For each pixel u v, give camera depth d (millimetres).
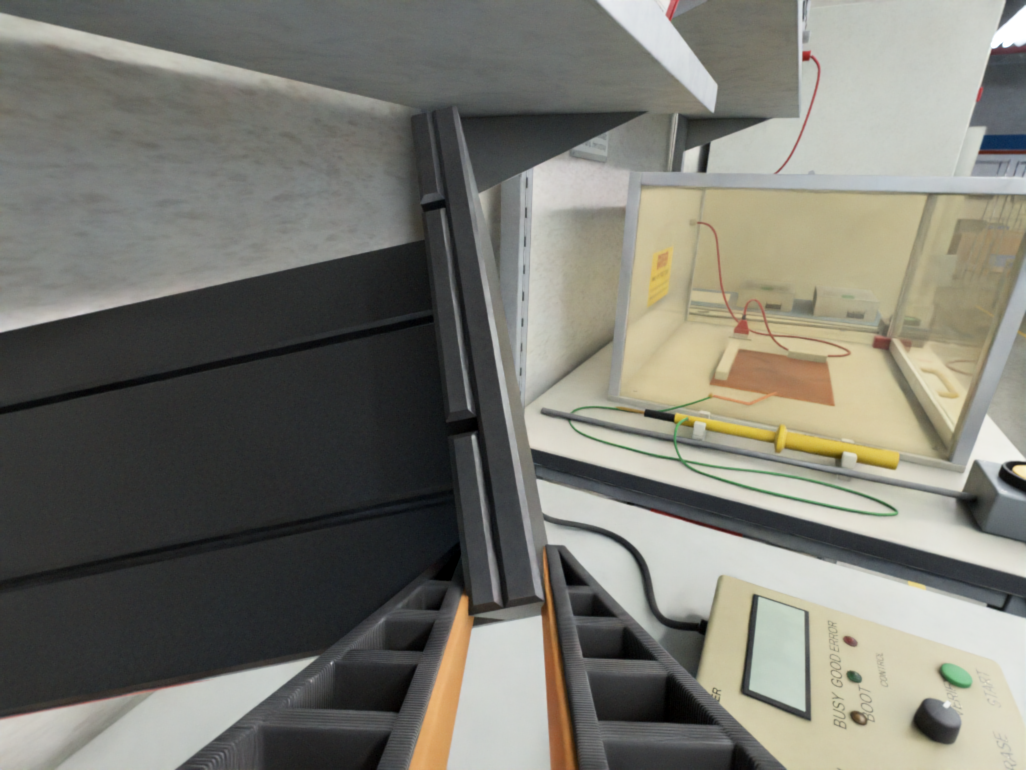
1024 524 603
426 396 139
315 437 138
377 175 540
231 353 153
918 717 336
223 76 384
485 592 78
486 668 429
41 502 140
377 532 125
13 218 295
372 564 122
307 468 135
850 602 511
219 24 246
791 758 316
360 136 510
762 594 445
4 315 299
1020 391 3771
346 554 124
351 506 130
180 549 135
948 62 1684
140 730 373
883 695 358
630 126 1252
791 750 320
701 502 700
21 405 158
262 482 135
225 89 387
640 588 521
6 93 283
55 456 145
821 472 751
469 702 400
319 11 223
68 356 160
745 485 704
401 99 448
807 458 790
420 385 141
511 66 313
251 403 145
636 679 57
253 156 416
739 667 376
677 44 313
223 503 133
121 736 368
